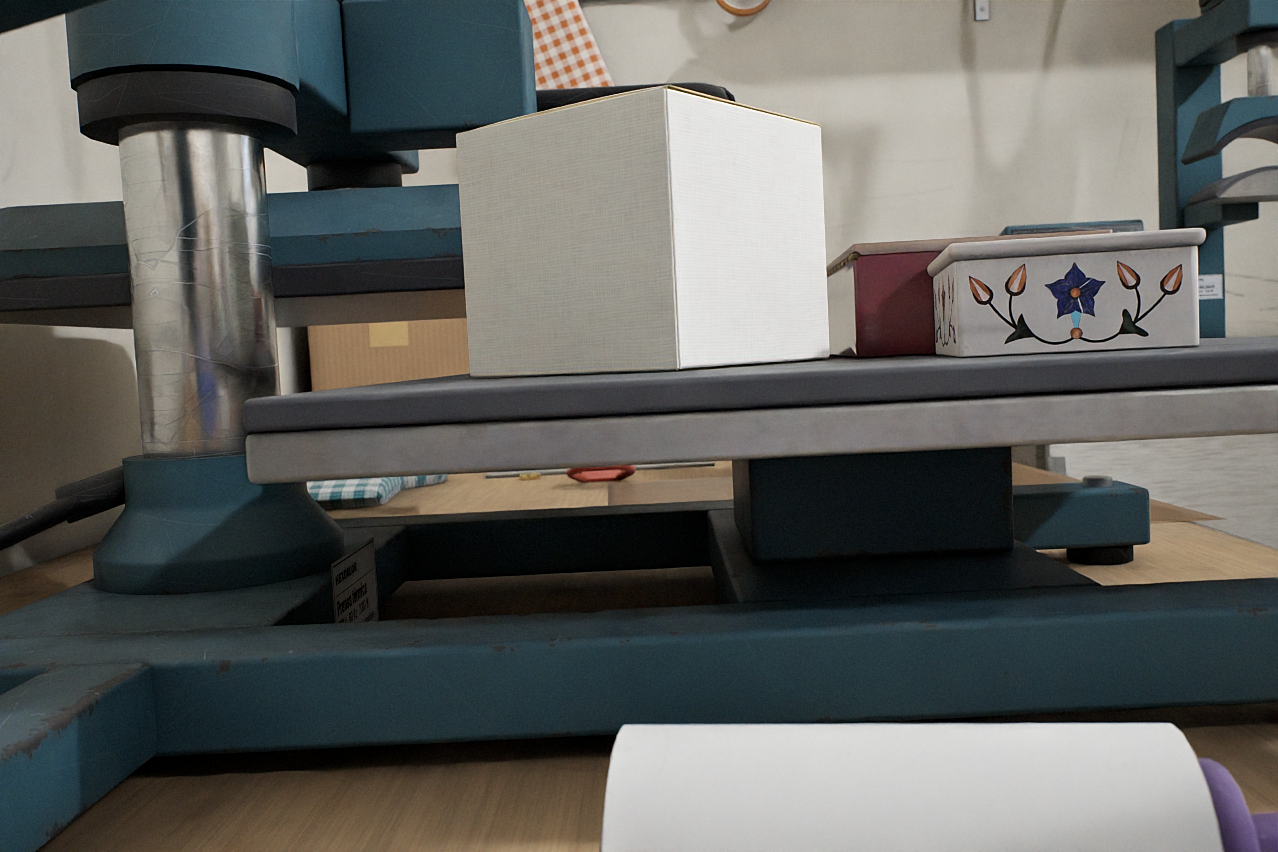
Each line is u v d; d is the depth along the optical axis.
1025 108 1.707
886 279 0.463
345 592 0.472
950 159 1.712
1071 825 0.192
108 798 0.339
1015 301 0.361
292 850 0.296
